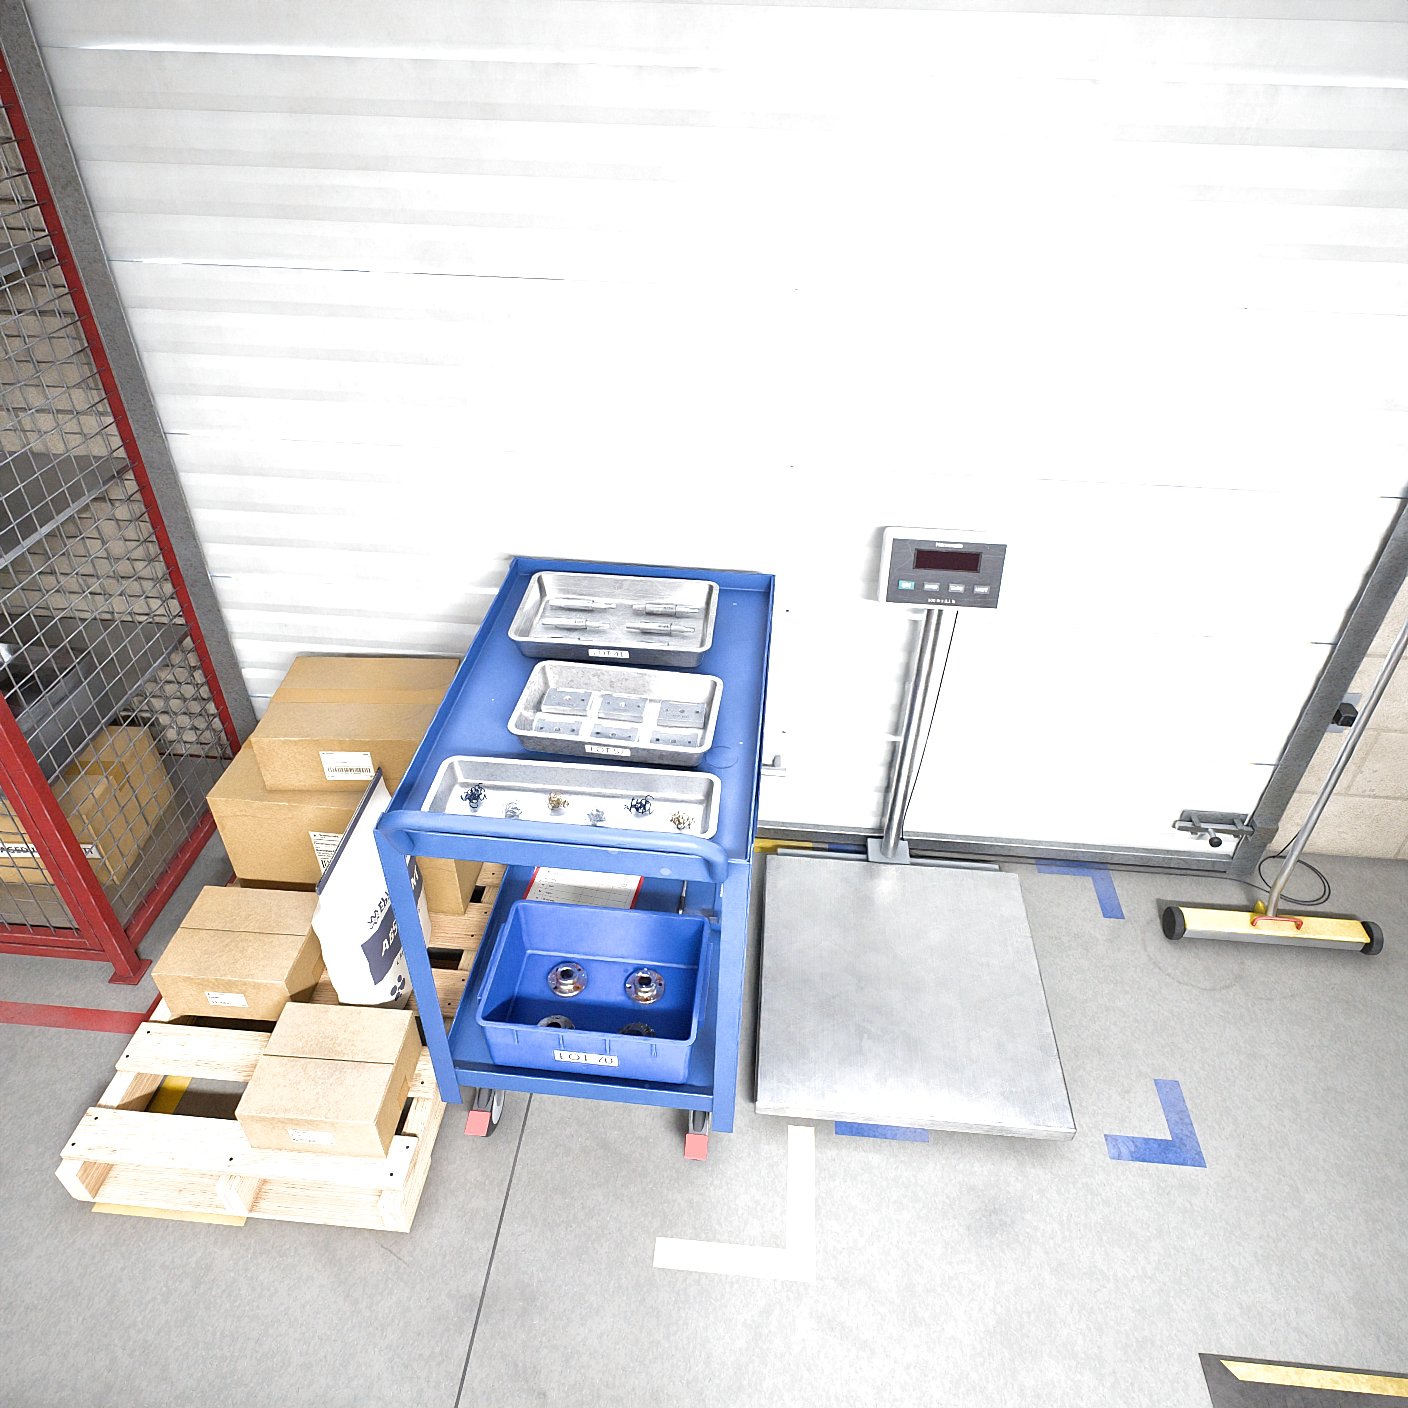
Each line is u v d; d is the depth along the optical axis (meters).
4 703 1.729
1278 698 2.167
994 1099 1.873
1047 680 2.189
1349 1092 1.991
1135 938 2.294
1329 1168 1.865
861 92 1.575
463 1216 1.765
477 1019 1.681
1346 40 1.491
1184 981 2.200
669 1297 1.665
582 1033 1.663
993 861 2.478
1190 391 1.805
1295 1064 2.039
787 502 1.999
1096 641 2.119
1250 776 2.292
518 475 2.008
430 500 2.059
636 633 1.829
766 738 2.349
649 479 1.989
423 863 2.067
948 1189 1.820
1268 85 1.530
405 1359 1.585
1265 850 2.529
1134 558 2.008
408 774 1.468
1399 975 2.224
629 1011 1.856
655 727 1.610
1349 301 1.700
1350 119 1.542
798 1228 1.759
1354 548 1.951
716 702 1.589
